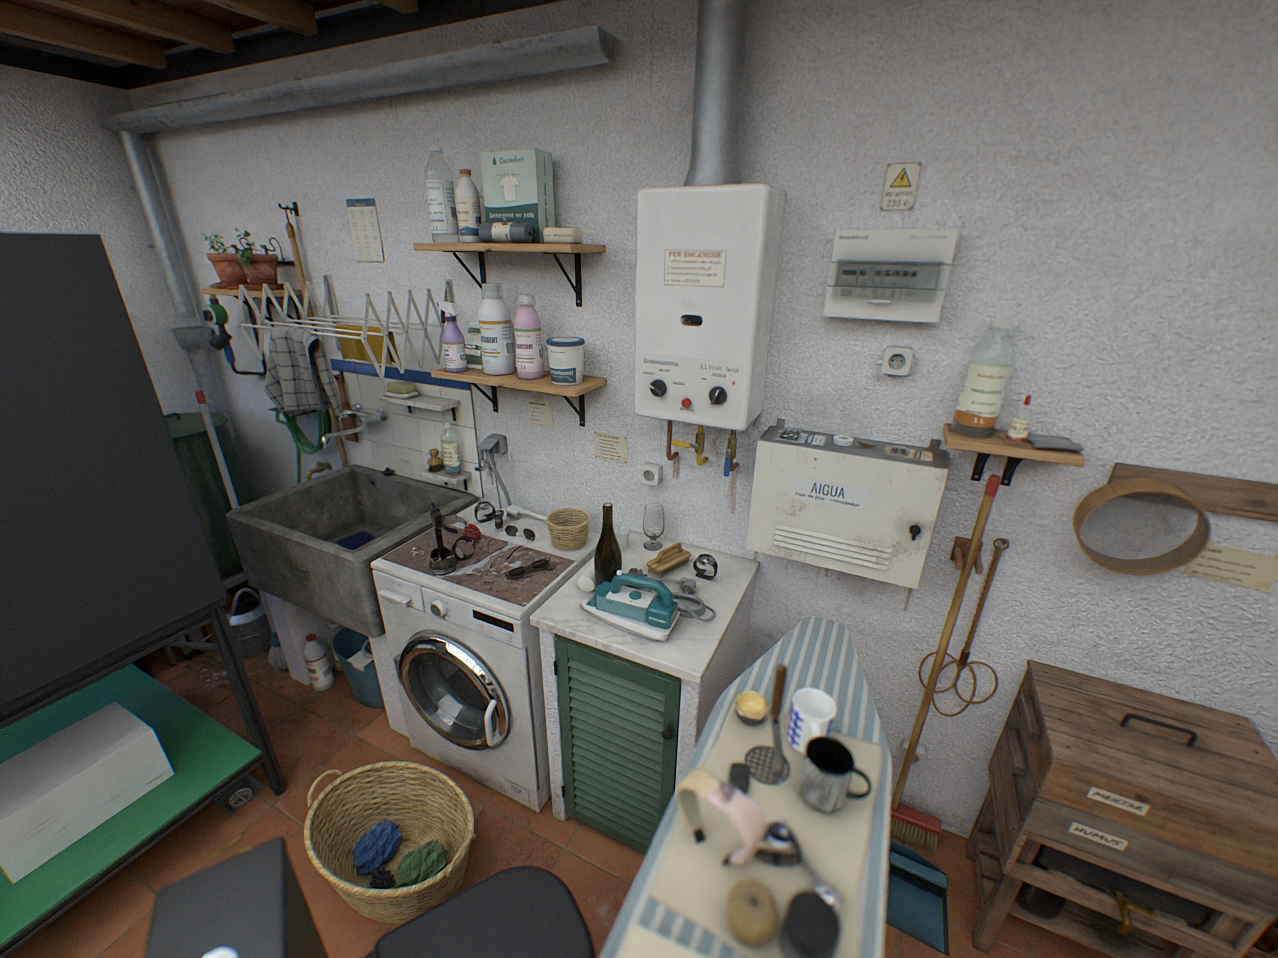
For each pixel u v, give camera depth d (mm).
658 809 1599
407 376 2164
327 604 1940
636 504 1906
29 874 1451
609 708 1523
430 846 1684
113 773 1581
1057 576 1394
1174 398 1169
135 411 1327
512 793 1870
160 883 1646
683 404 1452
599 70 1445
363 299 2134
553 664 1553
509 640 1565
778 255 1389
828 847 899
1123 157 1074
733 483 1707
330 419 2458
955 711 1652
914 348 1352
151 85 2233
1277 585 1205
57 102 2129
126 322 1280
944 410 1373
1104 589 1358
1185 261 1087
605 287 1662
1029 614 1458
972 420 1258
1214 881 1145
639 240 1359
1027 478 1345
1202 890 1163
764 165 1355
